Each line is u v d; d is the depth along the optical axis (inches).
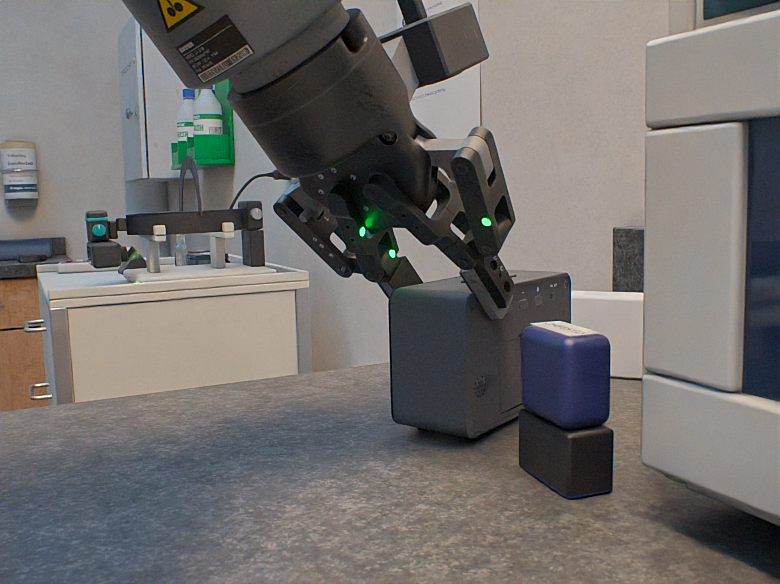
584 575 10.71
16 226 101.51
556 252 32.80
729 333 10.71
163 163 90.05
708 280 10.96
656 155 11.65
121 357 48.16
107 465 15.66
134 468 15.46
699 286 11.11
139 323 48.47
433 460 15.59
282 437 17.31
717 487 11.07
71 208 104.40
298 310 53.02
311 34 13.00
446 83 39.59
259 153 69.13
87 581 10.82
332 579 10.80
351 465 15.41
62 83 102.35
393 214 15.07
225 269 54.27
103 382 47.81
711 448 11.12
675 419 11.71
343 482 14.50
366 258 16.73
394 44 15.81
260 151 68.82
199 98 76.34
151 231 50.92
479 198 14.06
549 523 12.46
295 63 13.06
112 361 47.94
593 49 29.78
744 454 10.61
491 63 35.98
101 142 105.33
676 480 12.65
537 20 32.69
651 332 12.03
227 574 10.99
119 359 48.12
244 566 11.23
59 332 46.22
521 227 34.90
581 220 31.21
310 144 13.61
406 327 16.69
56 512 13.29
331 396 20.77
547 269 33.44
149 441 17.20
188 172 91.46
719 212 10.69
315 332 59.71
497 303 16.22
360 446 16.57
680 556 11.16
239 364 51.66
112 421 18.81
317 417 18.82
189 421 18.70
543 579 10.64
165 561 11.42
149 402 20.53
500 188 14.59
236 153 75.87
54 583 10.77
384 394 20.85
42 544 12.03
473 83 37.38
